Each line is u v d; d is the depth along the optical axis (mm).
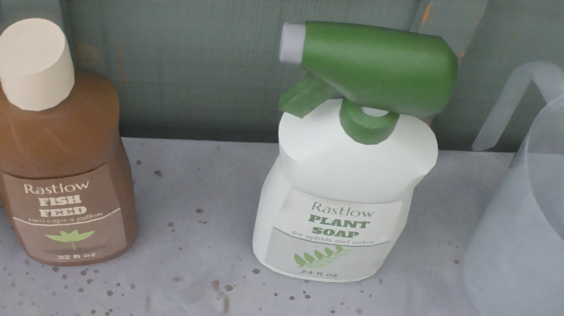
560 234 659
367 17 578
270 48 608
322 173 466
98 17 568
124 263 603
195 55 613
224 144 665
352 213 506
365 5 566
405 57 392
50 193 486
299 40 393
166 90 654
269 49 609
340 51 391
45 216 509
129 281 596
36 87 404
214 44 602
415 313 609
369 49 391
